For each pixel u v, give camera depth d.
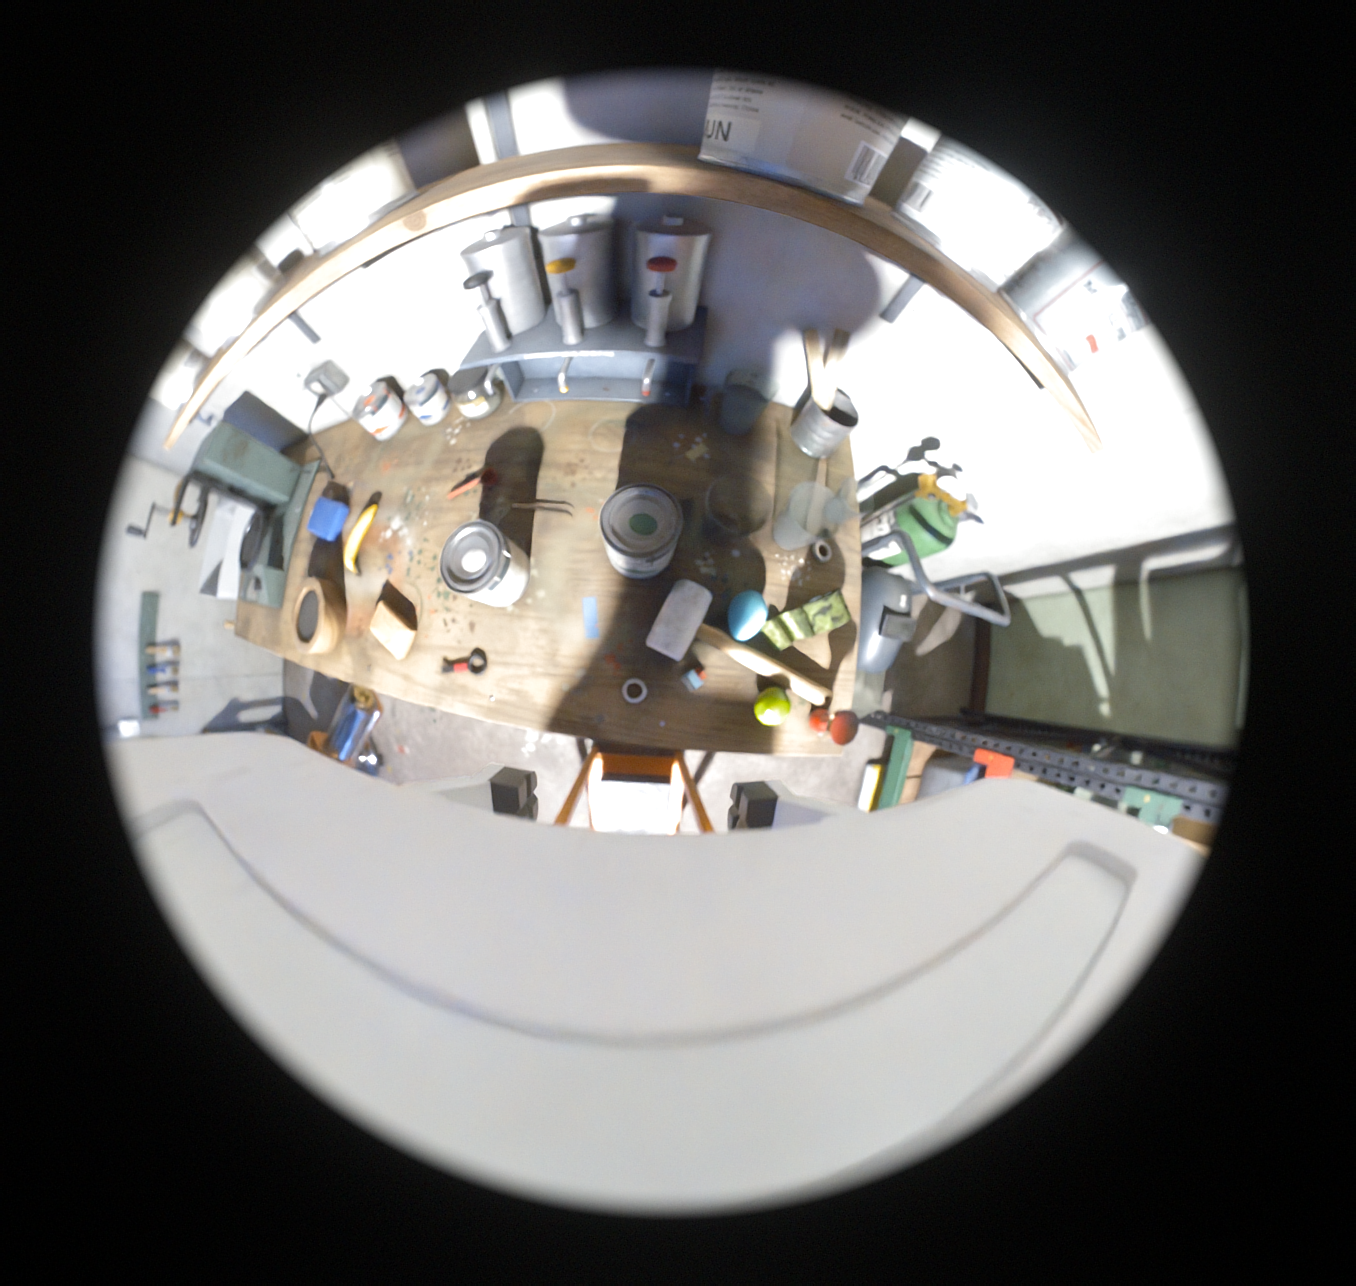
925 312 0.214
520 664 0.526
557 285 0.237
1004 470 0.471
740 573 0.560
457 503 0.521
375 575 0.501
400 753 1.317
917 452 0.589
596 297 0.271
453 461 0.521
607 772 1.261
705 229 0.163
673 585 0.550
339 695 1.280
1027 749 0.500
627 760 1.290
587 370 0.521
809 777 1.488
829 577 0.574
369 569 0.499
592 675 0.535
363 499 0.497
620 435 0.550
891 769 1.116
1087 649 0.705
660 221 0.157
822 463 0.583
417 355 0.376
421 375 0.445
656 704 0.542
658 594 0.548
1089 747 0.601
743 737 0.553
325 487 0.481
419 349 0.360
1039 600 1.069
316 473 0.474
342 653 0.487
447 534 0.518
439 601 0.515
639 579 0.546
